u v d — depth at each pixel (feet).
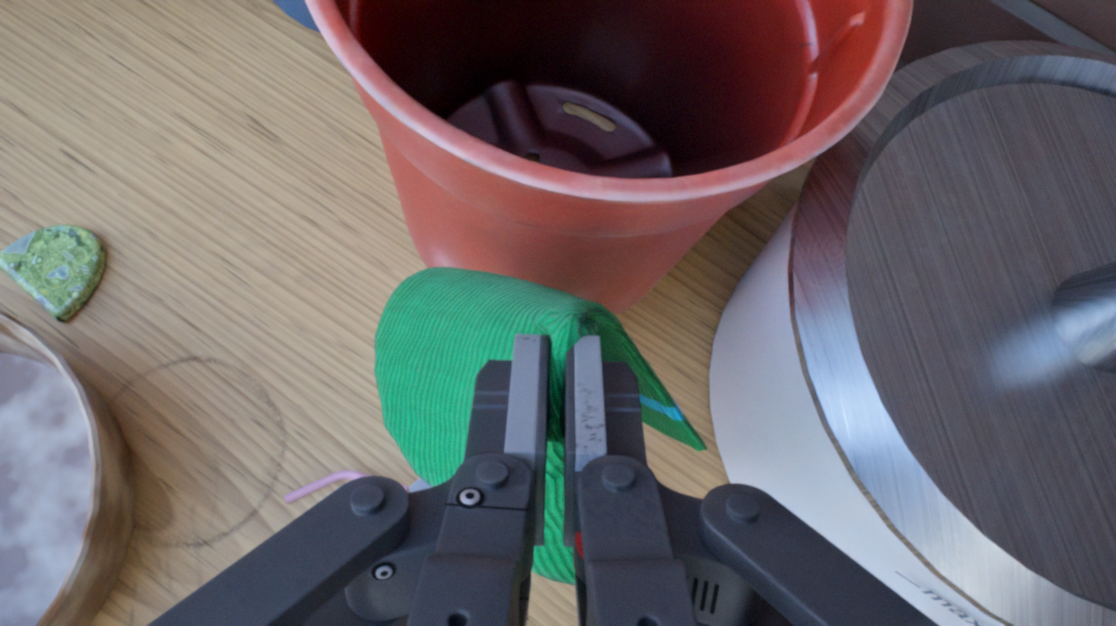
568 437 0.458
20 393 1.024
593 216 0.704
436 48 1.085
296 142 1.197
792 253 0.797
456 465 0.649
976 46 0.902
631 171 1.211
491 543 0.390
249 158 1.180
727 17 0.999
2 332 0.959
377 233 1.162
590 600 0.368
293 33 1.259
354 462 1.052
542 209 0.704
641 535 0.395
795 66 0.881
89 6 1.238
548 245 0.813
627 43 1.150
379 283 1.137
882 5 0.738
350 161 1.196
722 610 0.418
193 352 1.078
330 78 1.239
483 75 1.207
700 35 1.053
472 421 0.490
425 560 0.361
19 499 0.982
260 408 1.062
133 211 1.135
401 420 0.698
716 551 0.402
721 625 0.423
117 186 1.145
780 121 0.882
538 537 0.483
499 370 0.532
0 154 1.142
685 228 0.816
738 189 0.647
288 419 1.062
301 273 1.130
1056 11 1.116
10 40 1.205
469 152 0.625
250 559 0.381
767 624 0.428
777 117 0.899
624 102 1.244
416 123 0.629
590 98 1.263
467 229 0.850
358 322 1.115
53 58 1.202
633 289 1.014
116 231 1.122
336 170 1.188
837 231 0.783
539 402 0.484
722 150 1.064
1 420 1.010
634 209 0.688
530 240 0.809
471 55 1.154
